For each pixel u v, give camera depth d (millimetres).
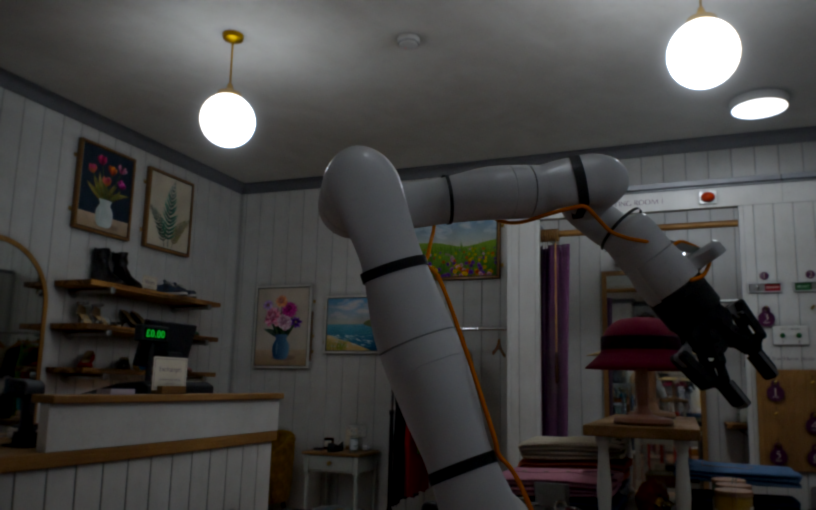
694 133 4497
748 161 4489
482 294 4994
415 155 5014
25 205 3939
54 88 4012
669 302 861
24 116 3948
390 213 768
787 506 1813
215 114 3165
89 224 4330
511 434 3481
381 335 753
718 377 853
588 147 4787
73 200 4243
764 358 878
